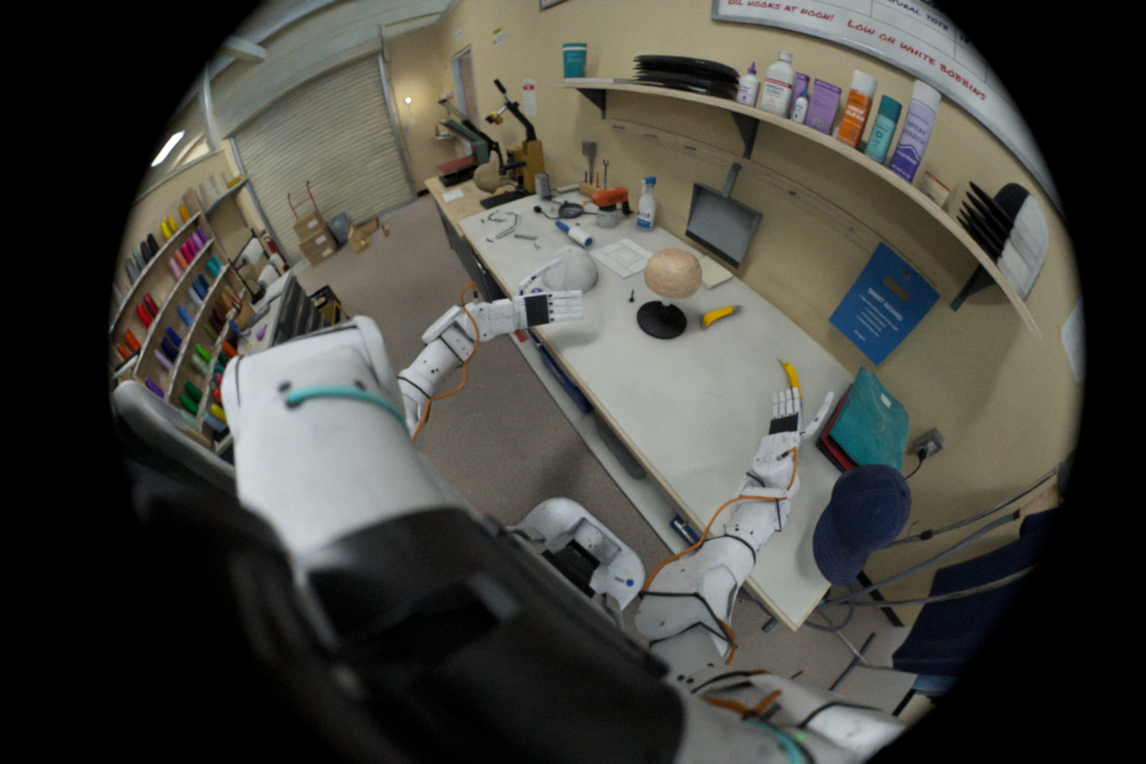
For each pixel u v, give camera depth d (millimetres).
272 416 63
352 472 69
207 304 589
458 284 2352
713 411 688
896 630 564
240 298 880
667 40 626
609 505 1343
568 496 1368
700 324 864
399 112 2609
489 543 87
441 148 3455
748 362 780
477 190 1788
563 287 899
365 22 1093
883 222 483
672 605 252
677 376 750
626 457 1085
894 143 331
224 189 639
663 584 305
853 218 547
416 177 3542
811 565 436
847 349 761
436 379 497
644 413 686
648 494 1179
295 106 1381
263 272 1180
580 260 879
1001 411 244
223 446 483
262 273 1170
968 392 368
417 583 51
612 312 887
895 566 674
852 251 611
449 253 2666
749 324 871
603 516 1309
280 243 2498
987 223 158
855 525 312
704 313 894
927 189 290
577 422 1387
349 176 2754
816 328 844
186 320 384
